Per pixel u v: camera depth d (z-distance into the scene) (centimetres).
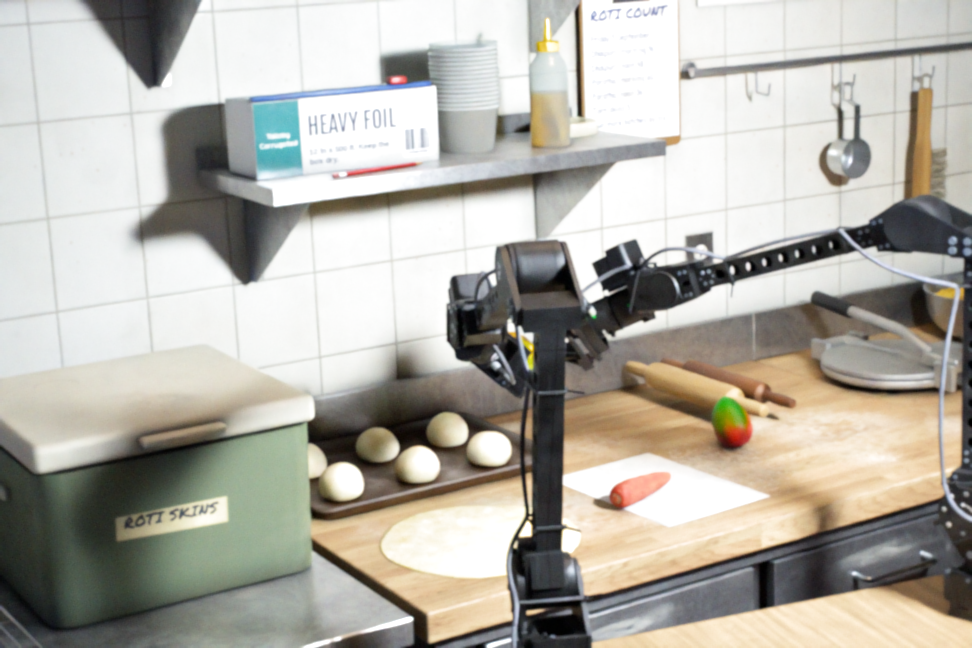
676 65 325.4
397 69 297.0
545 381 198.9
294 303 294.6
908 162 364.9
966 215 228.2
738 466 283.2
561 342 197.3
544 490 204.9
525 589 208.8
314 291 296.2
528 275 200.5
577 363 263.5
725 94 335.8
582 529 257.2
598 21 314.3
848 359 328.7
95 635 225.5
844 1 347.6
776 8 338.6
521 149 288.0
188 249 282.7
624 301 256.3
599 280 254.2
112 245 275.7
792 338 353.2
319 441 299.2
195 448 231.6
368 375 304.8
